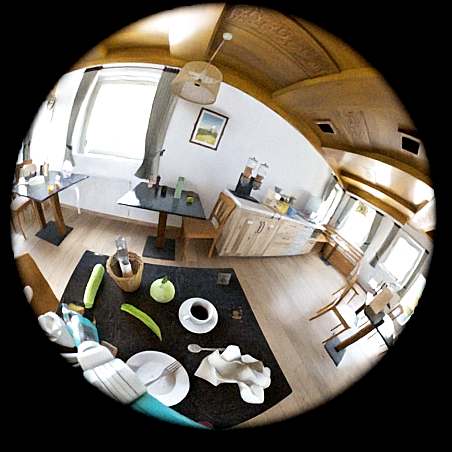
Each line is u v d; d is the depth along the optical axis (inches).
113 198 52.30
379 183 54.14
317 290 65.53
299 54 13.92
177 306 14.65
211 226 63.60
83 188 41.90
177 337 10.49
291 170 81.51
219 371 7.11
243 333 13.45
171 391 3.55
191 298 16.13
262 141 65.52
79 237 36.24
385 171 32.90
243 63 30.95
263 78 38.51
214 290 19.66
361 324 32.42
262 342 12.30
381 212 71.86
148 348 7.61
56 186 18.23
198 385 5.23
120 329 7.85
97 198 48.25
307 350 26.06
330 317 43.21
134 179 55.66
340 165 90.33
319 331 34.99
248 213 57.99
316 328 36.95
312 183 94.66
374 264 69.42
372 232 80.63
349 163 72.91
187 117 48.86
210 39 15.41
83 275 10.12
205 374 6.78
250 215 58.87
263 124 60.03
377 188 59.44
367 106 13.66
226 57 28.63
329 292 65.22
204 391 4.58
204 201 74.91
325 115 42.71
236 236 62.79
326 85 20.09
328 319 41.92
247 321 15.56
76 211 46.37
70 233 33.65
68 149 27.41
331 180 96.91
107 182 47.28
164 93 35.55
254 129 60.63
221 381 5.64
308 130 66.68
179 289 17.41
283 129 64.11
